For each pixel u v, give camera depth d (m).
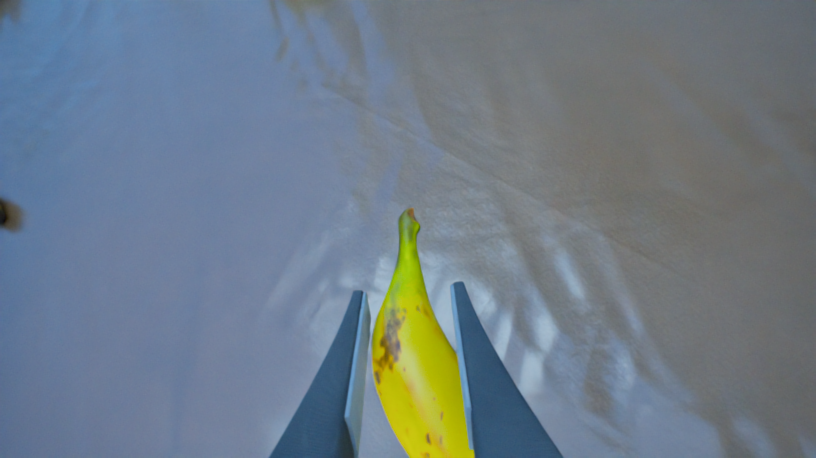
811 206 0.332
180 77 0.446
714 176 0.348
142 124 0.433
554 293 0.334
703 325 0.314
